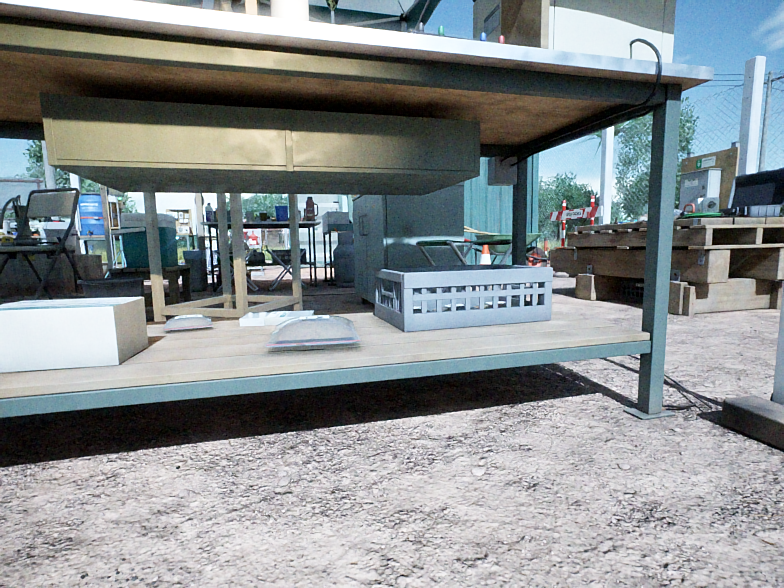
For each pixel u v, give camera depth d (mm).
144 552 639
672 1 1014
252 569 601
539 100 1103
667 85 999
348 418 1132
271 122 988
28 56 810
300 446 975
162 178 1077
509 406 1194
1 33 673
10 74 891
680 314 2593
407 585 567
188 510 740
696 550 622
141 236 2782
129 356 913
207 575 591
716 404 1174
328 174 1072
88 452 960
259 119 981
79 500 773
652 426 1042
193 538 667
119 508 749
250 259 4900
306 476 846
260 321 1281
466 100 1094
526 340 1022
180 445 988
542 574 582
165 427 1089
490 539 654
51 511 745
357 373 887
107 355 854
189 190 1305
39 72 881
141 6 678
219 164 971
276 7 792
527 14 903
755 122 4482
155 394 790
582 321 1251
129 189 1259
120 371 818
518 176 1622
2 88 966
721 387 1308
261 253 4917
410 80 847
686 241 2516
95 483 831
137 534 679
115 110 906
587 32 966
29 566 617
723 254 2460
